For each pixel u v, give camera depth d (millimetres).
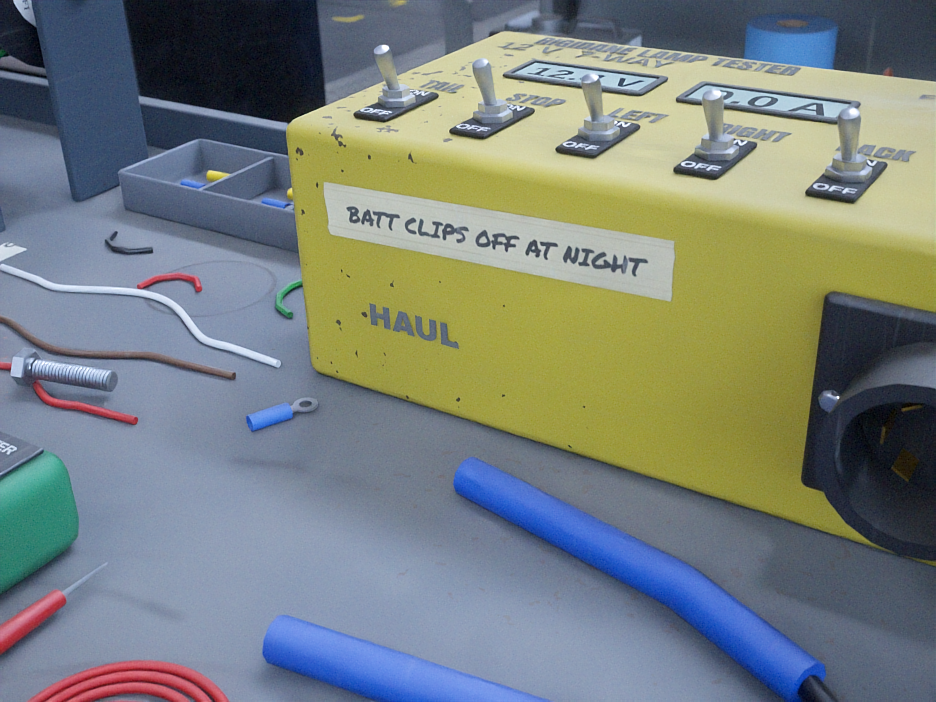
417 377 474
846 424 336
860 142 411
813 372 374
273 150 735
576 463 444
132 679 348
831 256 354
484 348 447
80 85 685
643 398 416
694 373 399
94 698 342
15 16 665
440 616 371
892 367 334
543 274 416
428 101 469
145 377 513
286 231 624
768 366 382
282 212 620
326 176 454
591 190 391
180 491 436
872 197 365
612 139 416
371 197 445
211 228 657
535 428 450
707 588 357
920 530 345
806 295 364
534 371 438
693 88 470
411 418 476
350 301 476
